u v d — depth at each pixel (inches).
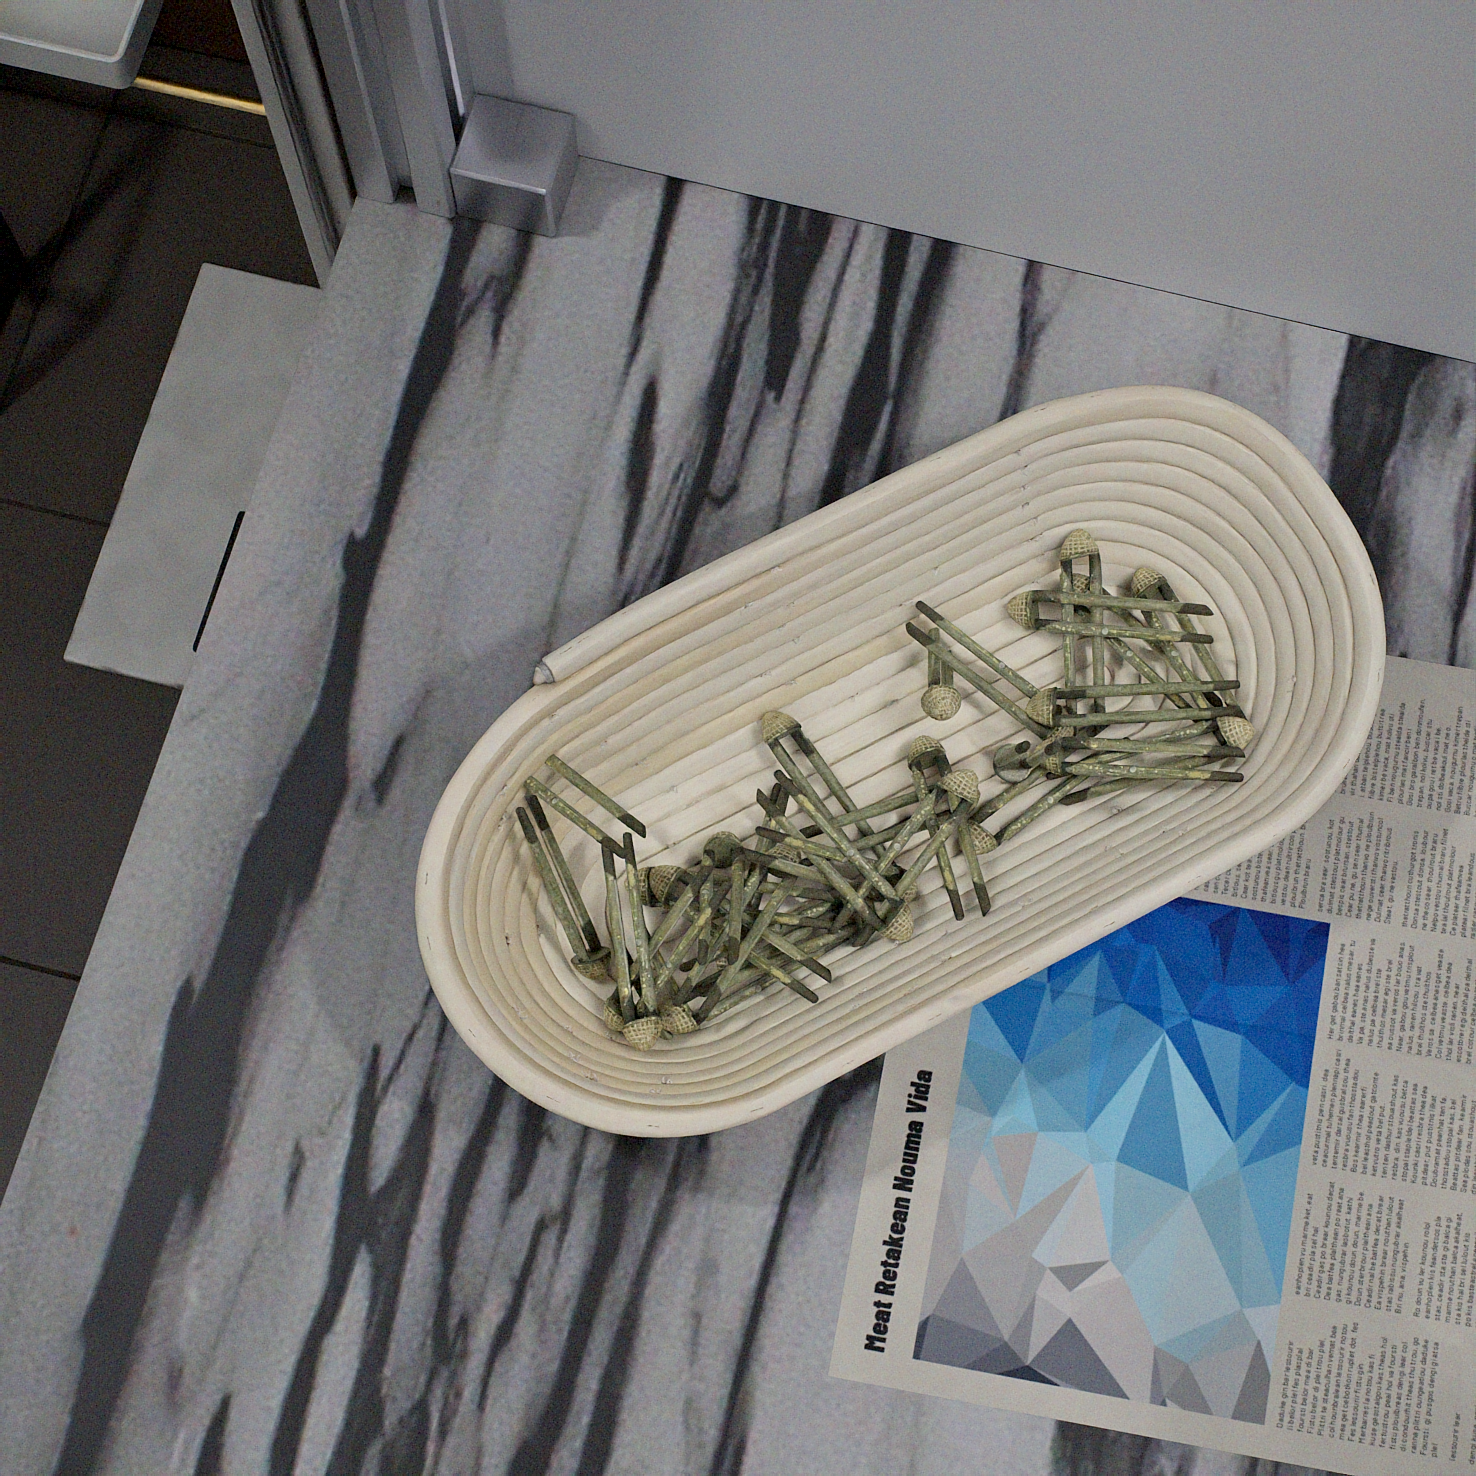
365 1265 39.79
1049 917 39.04
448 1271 39.75
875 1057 40.64
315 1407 39.19
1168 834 39.84
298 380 44.05
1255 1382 39.16
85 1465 38.97
